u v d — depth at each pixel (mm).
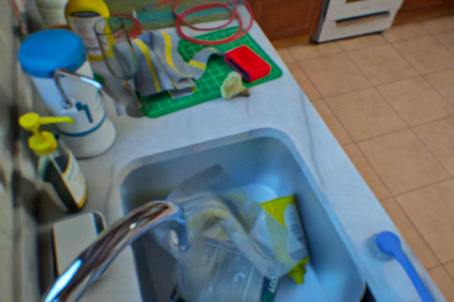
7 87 715
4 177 581
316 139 793
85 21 837
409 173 1867
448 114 2143
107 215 660
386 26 2528
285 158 848
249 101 856
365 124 2065
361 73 2339
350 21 2331
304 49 2468
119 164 730
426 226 1685
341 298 719
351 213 684
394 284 605
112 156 742
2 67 716
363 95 2213
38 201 672
